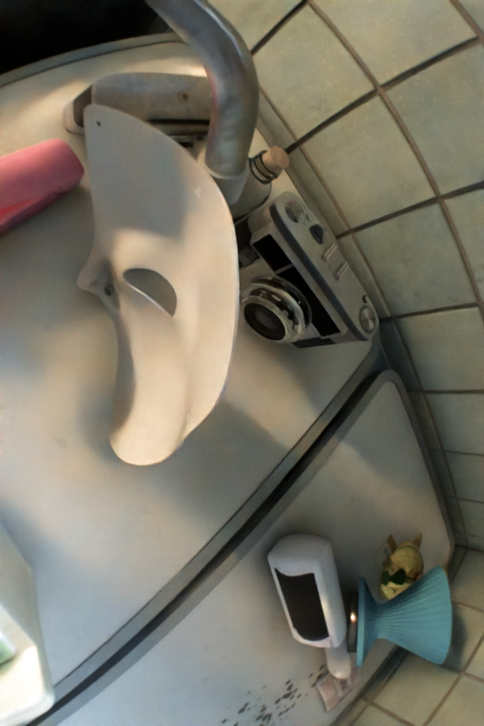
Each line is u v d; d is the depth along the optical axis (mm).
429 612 271
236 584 288
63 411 223
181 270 181
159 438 195
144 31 306
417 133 230
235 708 284
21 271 208
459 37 144
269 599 306
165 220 171
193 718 259
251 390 299
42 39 230
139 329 224
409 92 208
